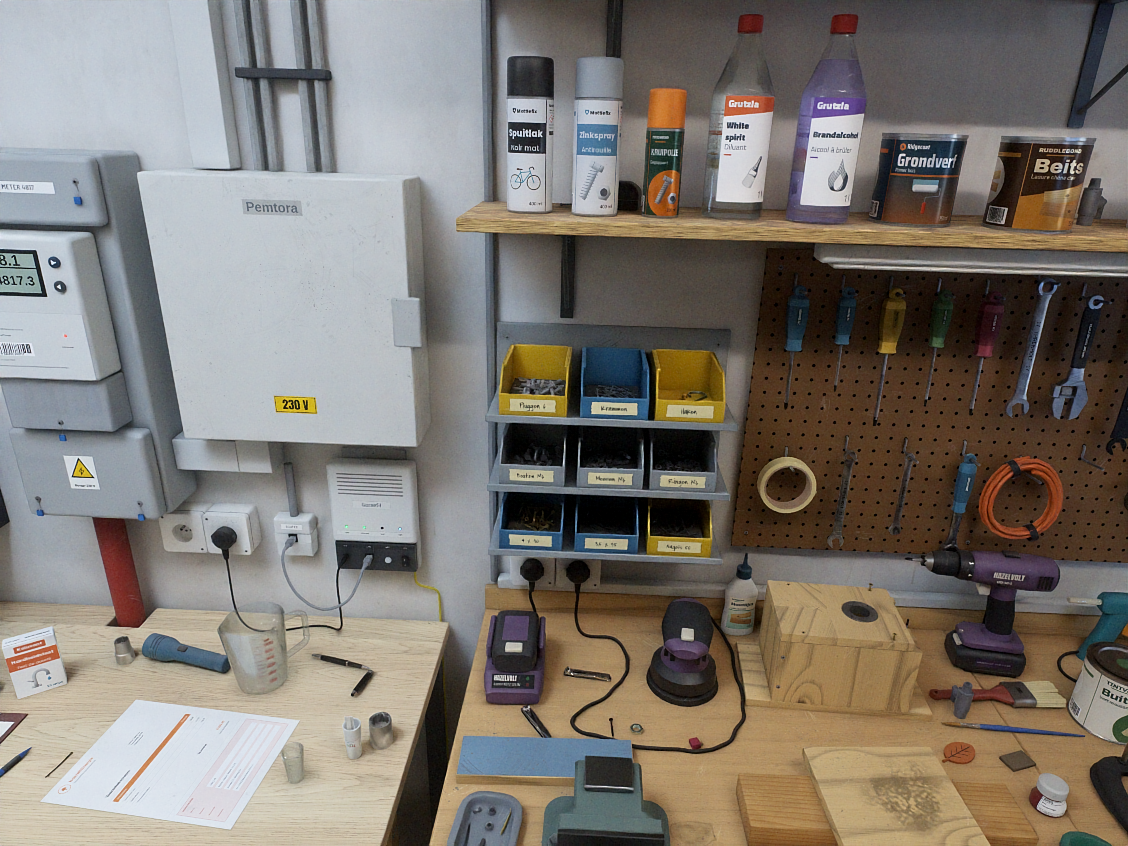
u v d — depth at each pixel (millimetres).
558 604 1462
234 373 1215
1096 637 1357
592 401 1142
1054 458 1301
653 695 1263
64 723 1226
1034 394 1260
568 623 1439
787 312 1185
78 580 1518
